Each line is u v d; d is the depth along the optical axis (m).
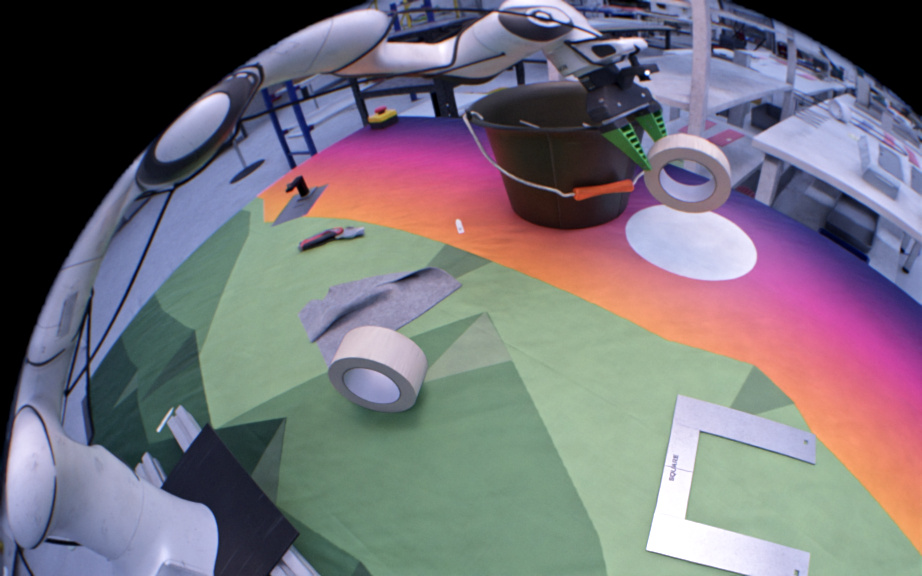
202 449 0.574
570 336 0.640
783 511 0.537
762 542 0.522
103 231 0.152
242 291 0.768
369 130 1.039
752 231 0.721
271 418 0.635
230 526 0.526
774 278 0.673
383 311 0.685
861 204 1.482
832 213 1.452
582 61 0.359
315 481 0.590
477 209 0.773
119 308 0.258
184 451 0.585
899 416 0.573
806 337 0.626
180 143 0.134
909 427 0.567
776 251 0.700
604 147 0.549
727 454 0.566
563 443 0.583
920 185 0.771
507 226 0.744
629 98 0.420
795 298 0.656
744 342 0.625
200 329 0.746
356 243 0.770
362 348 0.508
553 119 0.673
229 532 0.524
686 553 0.524
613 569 0.528
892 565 0.502
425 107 2.331
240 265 0.812
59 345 0.179
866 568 0.505
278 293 0.744
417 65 0.323
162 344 0.756
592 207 0.677
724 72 0.859
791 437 0.565
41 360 0.157
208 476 0.556
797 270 0.681
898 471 0.544
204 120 0.133
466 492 0.569
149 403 0.693
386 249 0.750
